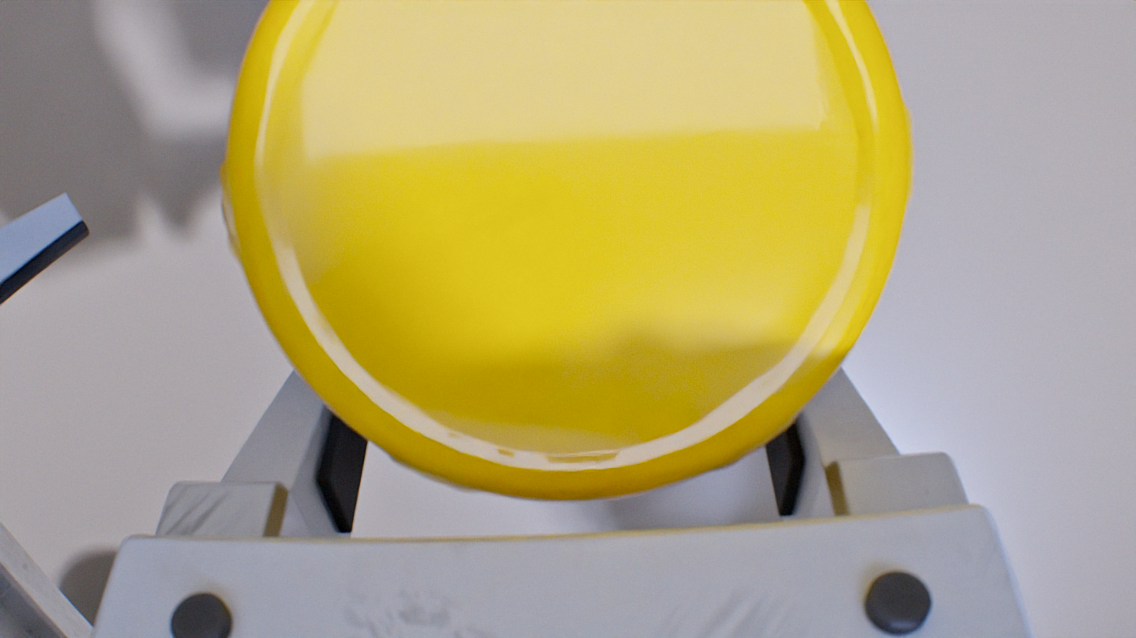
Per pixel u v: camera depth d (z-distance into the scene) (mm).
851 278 90
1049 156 286
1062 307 302
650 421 94
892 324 299
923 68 276
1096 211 293
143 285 280
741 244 89
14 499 298
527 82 84
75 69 258
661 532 80
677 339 91
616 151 86
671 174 87
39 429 291
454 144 85
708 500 313
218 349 287
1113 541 333
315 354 89
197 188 272
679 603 73
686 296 90
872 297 91
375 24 81
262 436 114
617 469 94
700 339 92
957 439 313
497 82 84
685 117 85
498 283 89
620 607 73
